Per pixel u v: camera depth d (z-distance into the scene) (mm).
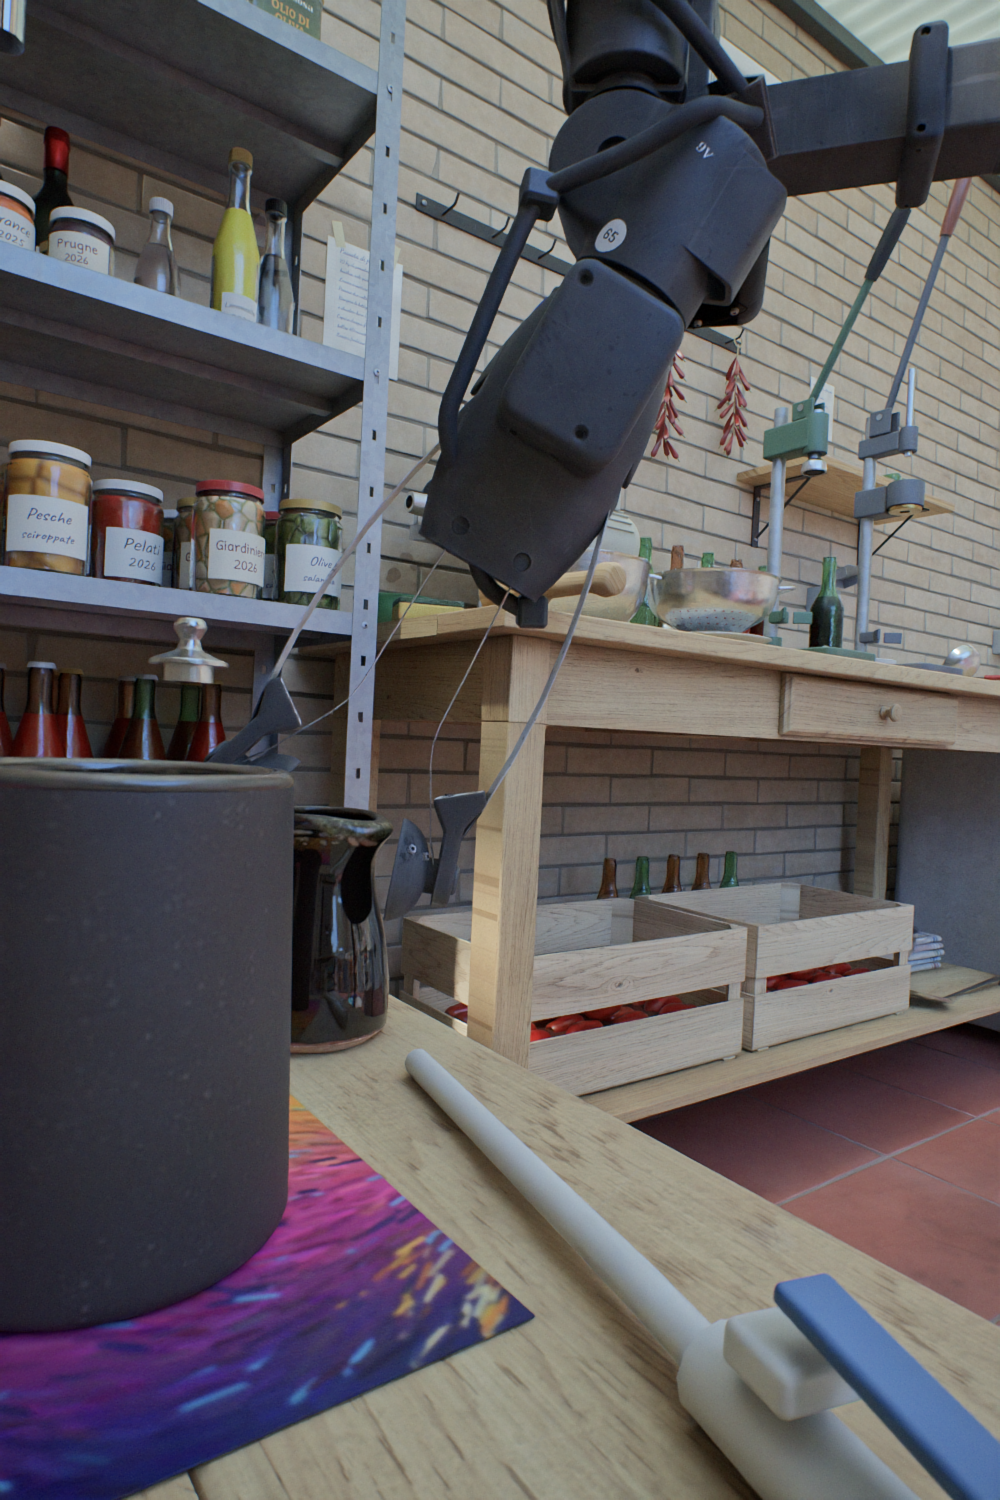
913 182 362
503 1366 173
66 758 238
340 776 1471
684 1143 1608
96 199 1315
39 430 1277
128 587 1014
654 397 307
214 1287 191
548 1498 143
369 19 1557
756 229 294
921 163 350
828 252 2356
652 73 305
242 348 1164
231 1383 163
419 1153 259
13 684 1270
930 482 2694
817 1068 2026
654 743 2034
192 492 1408
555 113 1805
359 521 1179
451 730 1710
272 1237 211
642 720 1248
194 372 1211
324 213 1521
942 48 336
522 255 1763
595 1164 257
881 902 1860
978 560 2879
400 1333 179
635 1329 186
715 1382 152
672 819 2077
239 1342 174
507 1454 152
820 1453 134
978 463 2858
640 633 1157
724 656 1256
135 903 177
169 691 1396
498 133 1726
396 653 1356
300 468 1516
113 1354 169
